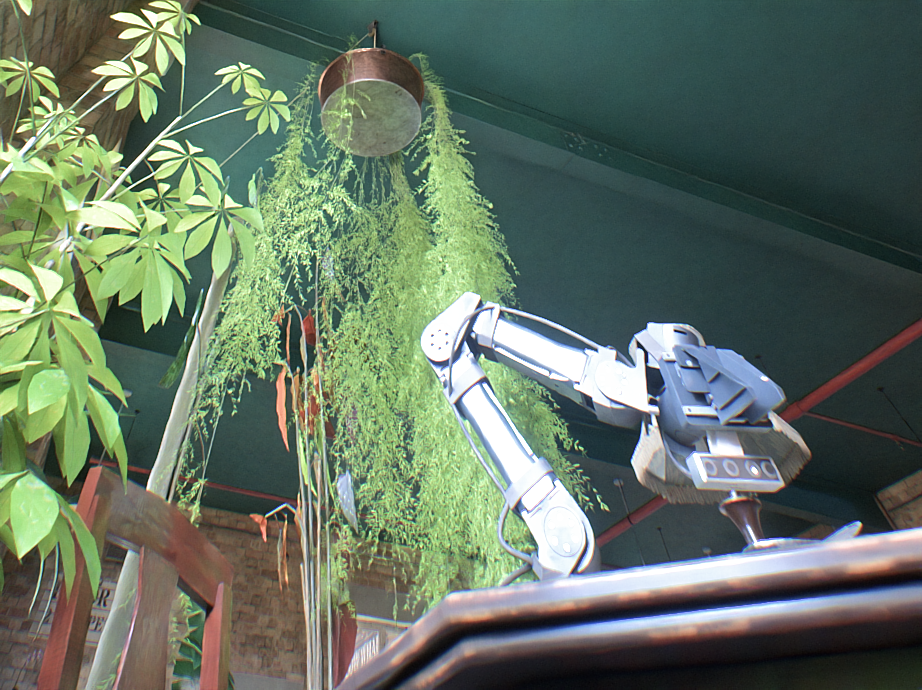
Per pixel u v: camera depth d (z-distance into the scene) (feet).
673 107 11.932
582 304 15.238
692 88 11.682
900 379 16.644
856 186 12.924
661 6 10.764
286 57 10.114
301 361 16.261
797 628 1.007
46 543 1.778
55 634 2.173
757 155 12.532
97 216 2.252
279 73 10.289
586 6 10.798
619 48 11.244
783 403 17.405
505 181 13.080
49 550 1.778
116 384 2.414
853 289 14.697
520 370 2.641
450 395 2.532
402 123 8.257
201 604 2.998
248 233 3.223
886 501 19.759
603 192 13.185
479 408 2.453
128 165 13.084
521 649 1.122
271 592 20.425
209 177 3.042
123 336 14.972
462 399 2.511
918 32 10.923
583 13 10.874
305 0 10.864
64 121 2.425
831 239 12.864
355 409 6.255
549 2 10.773
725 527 21.736
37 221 2.444
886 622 0.981
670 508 21.048
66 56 6.759
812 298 14.910
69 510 1.644
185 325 15.839
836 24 10.875
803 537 21.665
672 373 2.103
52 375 1.747
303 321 7.399
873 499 20.089
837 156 12.498
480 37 11.187
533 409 5.540
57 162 3.414
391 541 23.024
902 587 0.987
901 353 16.015
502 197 13.334
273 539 21.706
